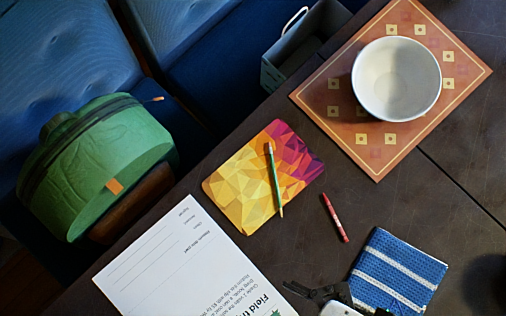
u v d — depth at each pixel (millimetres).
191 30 1605
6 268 2037
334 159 1332
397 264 1293
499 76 1361
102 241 1433
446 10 1384
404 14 1377
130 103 1326
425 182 1325
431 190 1322
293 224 1310
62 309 1282
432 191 1322
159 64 1649
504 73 1362
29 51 1228
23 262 2040
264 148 1332
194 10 1557
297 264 1298
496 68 1364
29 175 1263
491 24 1379
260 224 1307
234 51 1652
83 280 1291
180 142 1616
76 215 1258
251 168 1325
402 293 1284
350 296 1054
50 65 1310
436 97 1280
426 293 1282
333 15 1542
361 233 1308
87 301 1284
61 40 1298
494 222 1313
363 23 1379
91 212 1313
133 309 1282
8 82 1245
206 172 1326
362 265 1286
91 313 1281
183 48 1677
